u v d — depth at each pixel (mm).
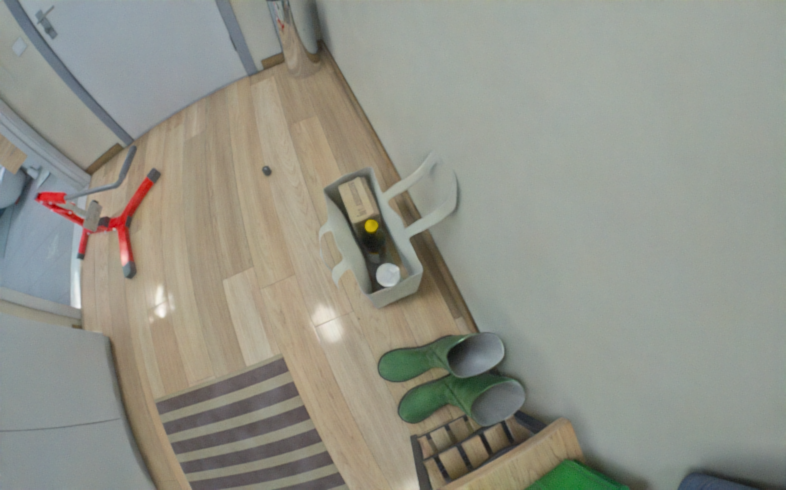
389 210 734
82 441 362
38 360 326
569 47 192
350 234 767
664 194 169
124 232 916
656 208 182
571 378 408
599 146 220
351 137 1140
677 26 89
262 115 1183
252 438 733
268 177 1064
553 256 364
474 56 329
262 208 1018
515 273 491
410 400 777
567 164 273
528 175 349
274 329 872
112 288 861
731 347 119
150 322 835
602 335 306
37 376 294
